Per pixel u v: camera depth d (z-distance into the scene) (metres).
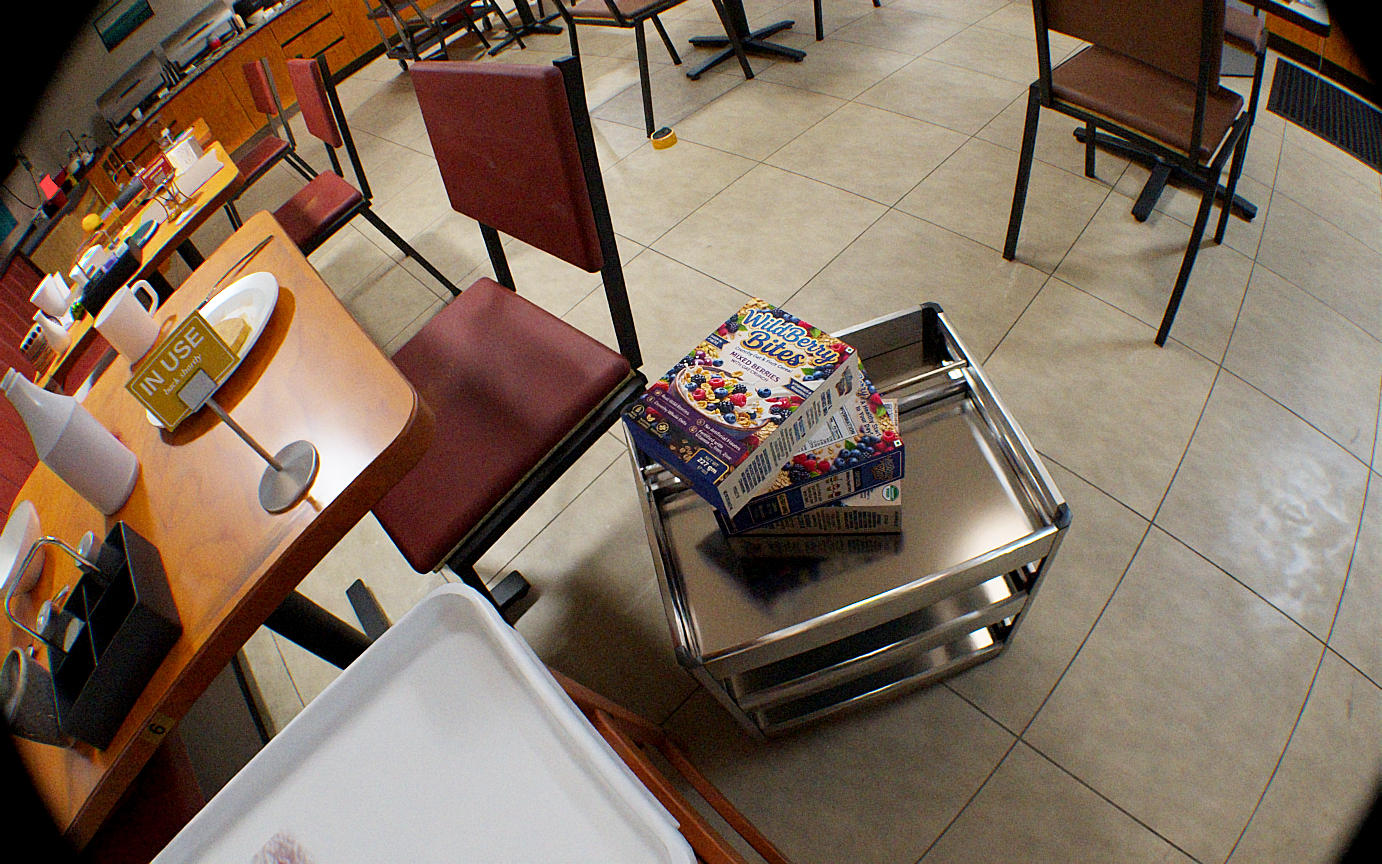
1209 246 1.331
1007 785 0.850
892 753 0.928
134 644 0.368
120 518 0.523
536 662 0.372
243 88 3.652
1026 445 0.691
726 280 1.606
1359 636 0.743
